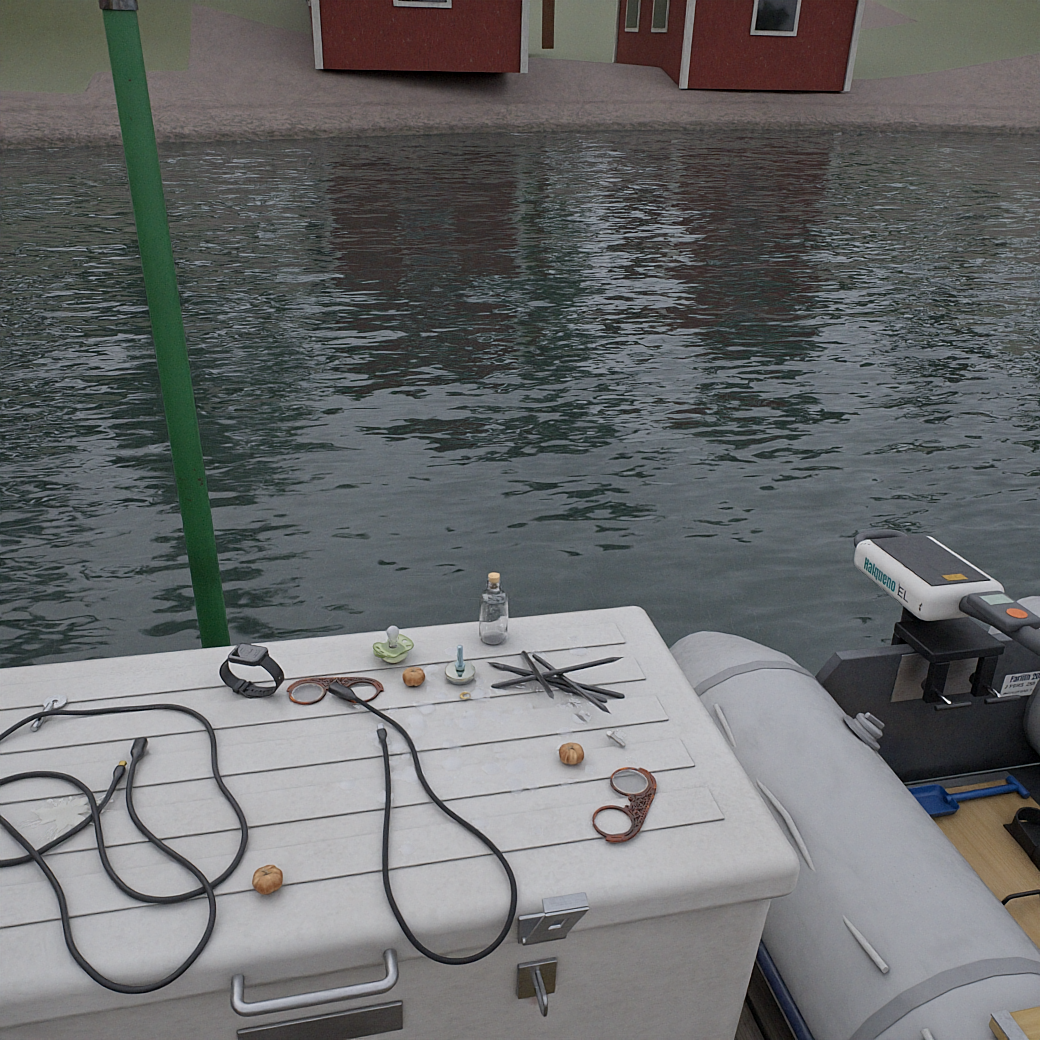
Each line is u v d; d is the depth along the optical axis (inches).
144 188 81.49
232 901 36.35
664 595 133.30
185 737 44.59
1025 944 47.16
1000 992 43.59
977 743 74.46
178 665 49.55
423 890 37.04
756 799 42.00
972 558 145.17
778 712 61.44
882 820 53.02
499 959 38.19
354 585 133.56
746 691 63.58
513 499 159.32
